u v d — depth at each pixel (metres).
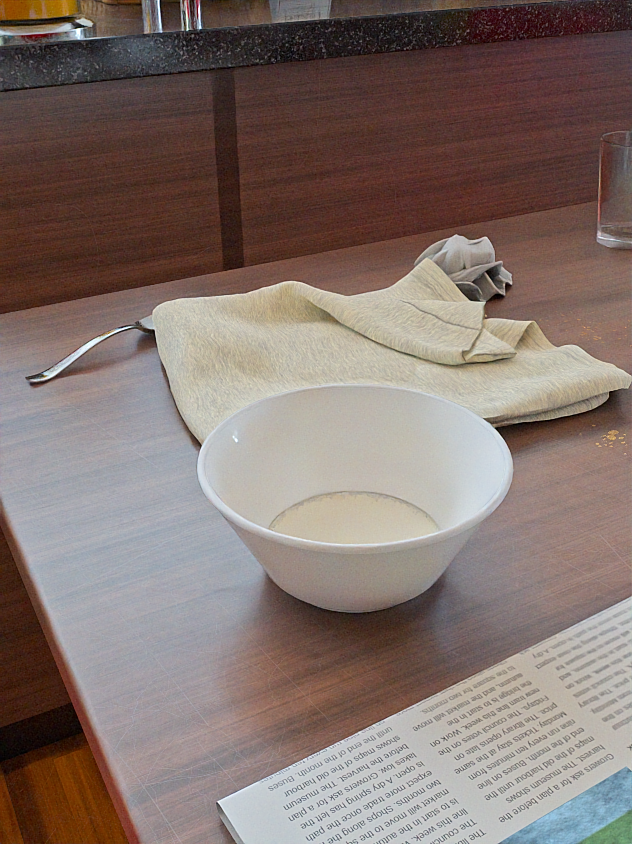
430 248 0.765
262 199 1.076
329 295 0.679
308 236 1.124
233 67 0.975
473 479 0.448
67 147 0.952
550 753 0.349
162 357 0.638
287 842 0.318
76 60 0.901
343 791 0.336
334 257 0.833
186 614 0.430
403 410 0.484
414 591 0.417
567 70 1.194
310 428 0.486
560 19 1.132
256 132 1.038
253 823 0.325
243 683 0.392
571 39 1.176
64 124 0.941
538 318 0.712
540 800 0.331
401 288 0.733
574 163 1.264
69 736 1.325
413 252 0.841
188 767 0.355
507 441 0.558
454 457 0.464
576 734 0.356
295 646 0.411
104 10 1.102
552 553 0.465
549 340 0.678
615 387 0.582
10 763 1.287
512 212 1.251
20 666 1.198
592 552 0.465
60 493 0.517
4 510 0.505
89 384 0.629
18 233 0.966
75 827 1.198
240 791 0.337
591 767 0.343
